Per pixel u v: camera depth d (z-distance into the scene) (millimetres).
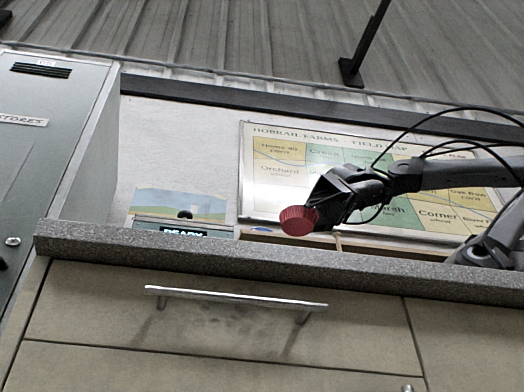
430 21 3249
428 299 655
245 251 610
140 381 512
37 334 535
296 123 2104
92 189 1151
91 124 1061
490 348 603
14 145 974
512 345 611
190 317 577
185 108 2073
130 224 1538
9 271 753
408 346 589
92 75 1211
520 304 654
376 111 2227
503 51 3032
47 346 526
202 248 604
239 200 1663
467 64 2805
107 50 2352
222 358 548
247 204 1663
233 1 3042
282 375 539
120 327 555
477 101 2488
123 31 2529
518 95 2597
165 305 585
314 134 2037
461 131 2198
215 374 529
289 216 885
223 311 590
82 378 506
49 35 2388
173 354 546
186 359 537
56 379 501
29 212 848
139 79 2152
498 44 3104
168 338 553
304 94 2293
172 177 1733
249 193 1706
